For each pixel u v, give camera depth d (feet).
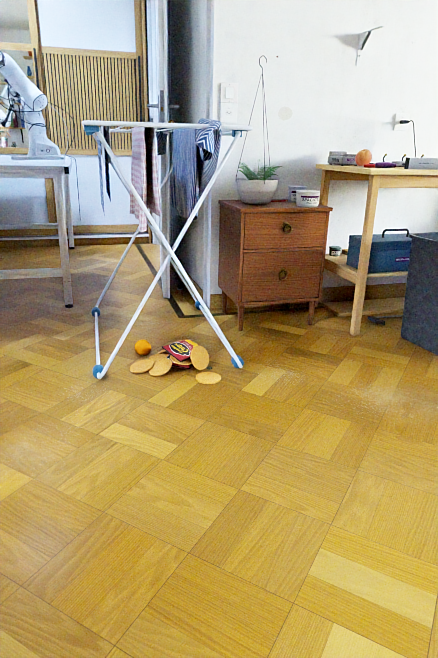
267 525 3.876
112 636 2.979
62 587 3.298
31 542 3.662
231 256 7.783
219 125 5.086
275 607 3.190
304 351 7.179
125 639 2.963
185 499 4.140
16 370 6.386
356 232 9.163
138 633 3.001
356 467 4.603
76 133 13.180
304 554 3.609
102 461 4.607
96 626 3.038
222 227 8.154
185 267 10.386
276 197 8.508
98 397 5.758
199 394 5.879
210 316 5.979
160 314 8.593
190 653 2.890
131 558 3.541
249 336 7.695
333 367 6.679
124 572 3.424
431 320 7.122
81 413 5.412
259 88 7.804
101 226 14.190
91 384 6.063
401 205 9.219
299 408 5.616
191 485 4.311
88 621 3.069
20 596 3.227
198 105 8.310
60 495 4.153
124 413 5.431
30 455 4.671
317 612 3.162
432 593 3.316
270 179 7.763
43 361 6.664
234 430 5.155
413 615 3.156
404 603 3.238
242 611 3.157
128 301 9.256
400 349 7.327
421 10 8.060
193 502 4.107
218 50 7.452
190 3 8.320
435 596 3.294
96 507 4.026
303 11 7.582
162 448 4.824
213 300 8.800
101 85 12.970
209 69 7.707
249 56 7.599
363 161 7.655
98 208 14.015
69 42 12.432
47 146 10.335
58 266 11.717
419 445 4.966
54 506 4.027
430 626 3.086
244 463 4.625
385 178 7.041
